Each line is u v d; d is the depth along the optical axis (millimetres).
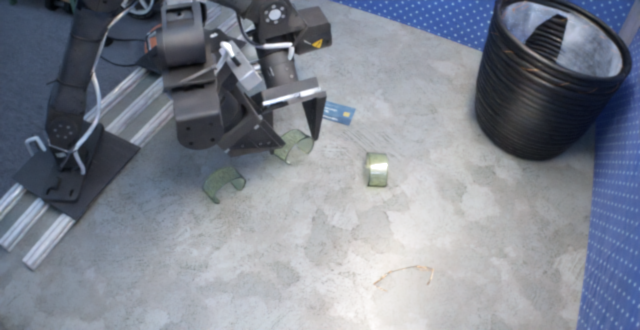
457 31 1170
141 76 992
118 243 735
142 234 751
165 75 575
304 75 1046
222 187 829
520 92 808
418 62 1117
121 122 882
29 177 767
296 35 740
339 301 711
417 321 698
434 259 772
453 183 882
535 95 789
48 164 791
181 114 558
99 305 661
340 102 998
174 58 552
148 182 821
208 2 2173
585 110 790
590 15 877
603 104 793
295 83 755
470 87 1076
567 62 963
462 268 765
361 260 760
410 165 901
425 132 963
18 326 616
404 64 1106
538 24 942
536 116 822
